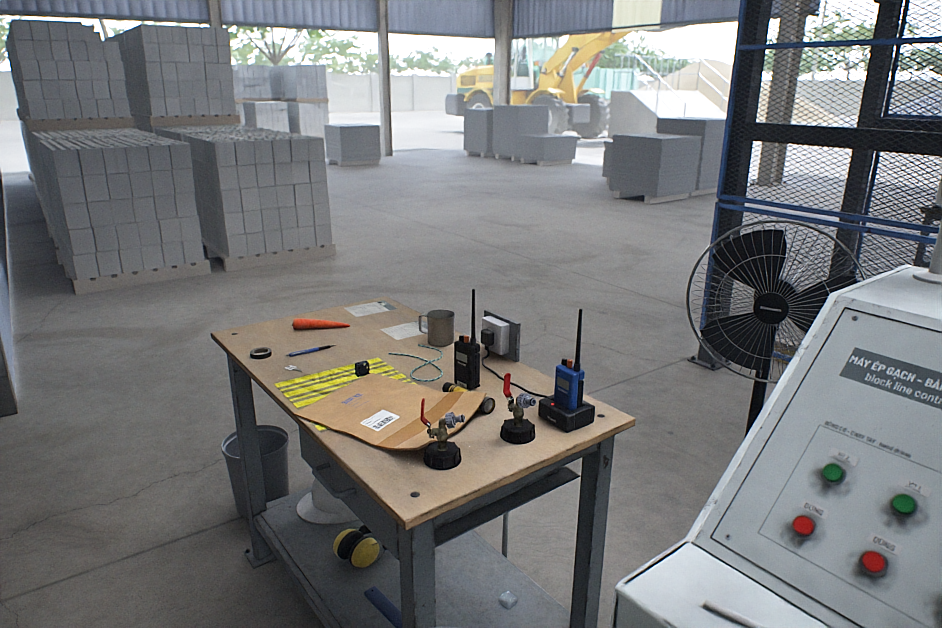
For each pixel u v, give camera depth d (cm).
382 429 135.8
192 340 397.8
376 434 133.9
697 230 716.1
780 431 90.2
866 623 72.6
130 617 189.3
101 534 224.5
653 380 347.2
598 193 962.8
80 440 284.3
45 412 308.4
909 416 81.9
